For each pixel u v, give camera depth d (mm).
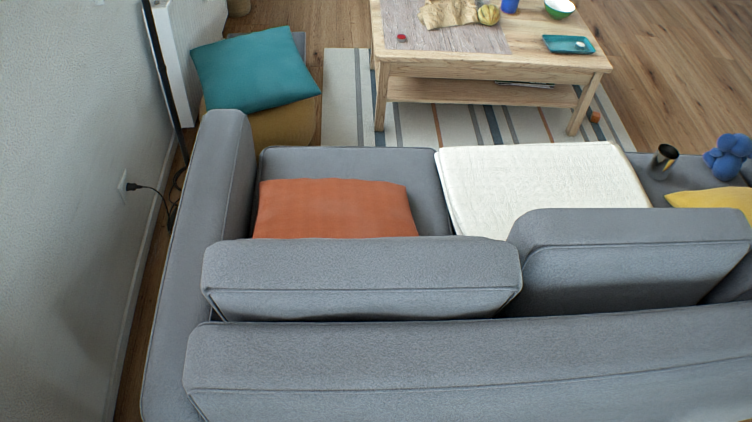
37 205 1076
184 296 1046
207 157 1306
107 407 1379
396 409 829
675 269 969
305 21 2848
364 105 2385
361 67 2577
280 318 881
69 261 1231
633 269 959
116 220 1548
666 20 3235
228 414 842
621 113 2496
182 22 1819
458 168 1493
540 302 1033
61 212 1193
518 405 859
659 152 1517
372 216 1212
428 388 804
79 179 1293
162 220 1902
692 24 3251
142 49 1733
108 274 1478
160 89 1955
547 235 918
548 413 912
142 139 1775
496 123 2362
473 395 816
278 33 1957
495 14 2077
